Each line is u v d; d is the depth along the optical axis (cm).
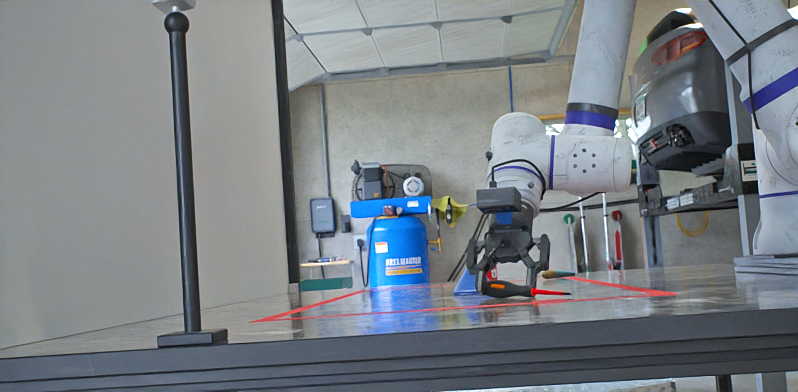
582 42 178.6
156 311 165.5
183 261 98.9
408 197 765.0
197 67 202.8
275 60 288.5
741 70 159.6
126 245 153.6
